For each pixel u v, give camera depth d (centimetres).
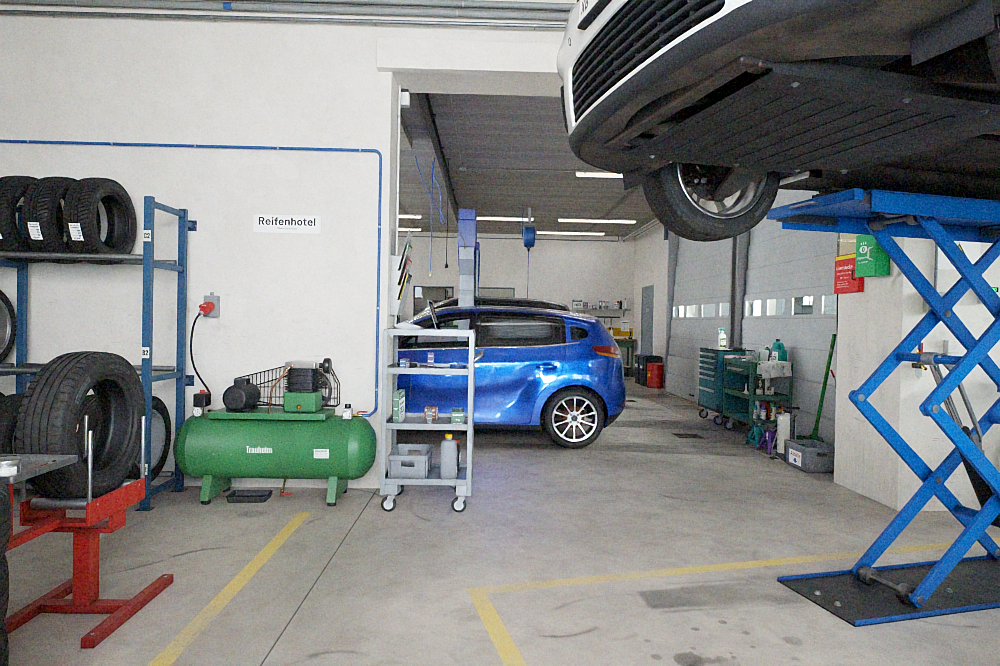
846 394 499.1
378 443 467.0
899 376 435.5
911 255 433.9
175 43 460.9
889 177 275.4
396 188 494.2
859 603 285.9
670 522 400.3
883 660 238.7
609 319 1554.2
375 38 464.1
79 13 451.6
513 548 348.9
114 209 449.0
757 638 253.6
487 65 457.1
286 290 464.4
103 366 259.4
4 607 170.2
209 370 463.8
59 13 451.5
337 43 463.5
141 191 461.4
